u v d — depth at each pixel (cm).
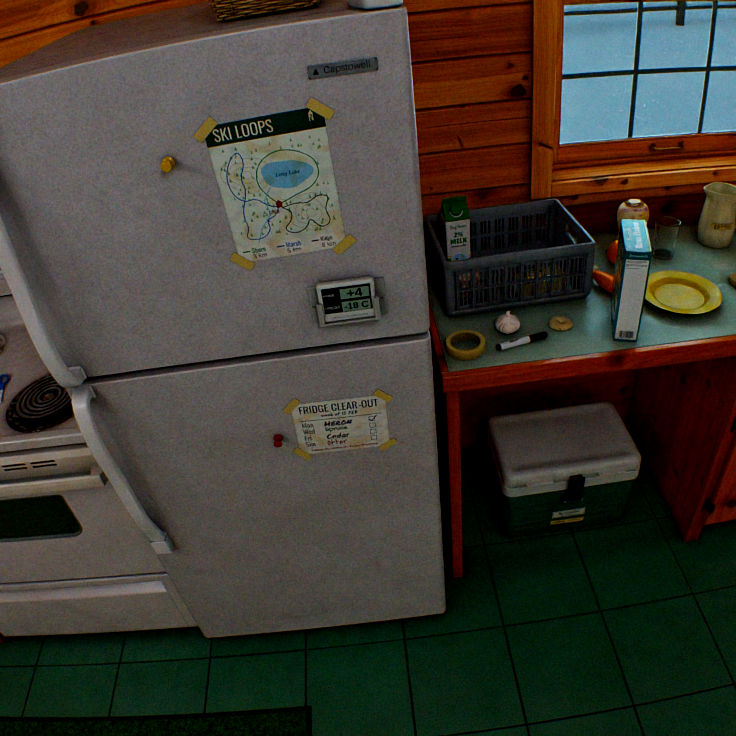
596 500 202.8
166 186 97.8
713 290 157.6
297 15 92.0
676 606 183.6
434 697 172.1
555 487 196.1
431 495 148.5
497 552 208.8
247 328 115.8
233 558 159.4
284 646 190.1
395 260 109.1
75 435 141.4
